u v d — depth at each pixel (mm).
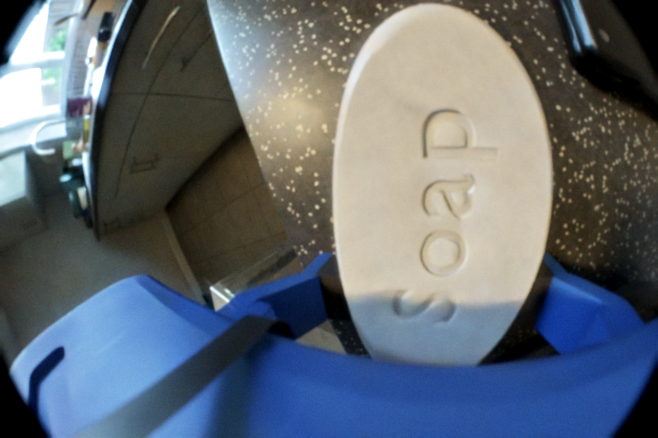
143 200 1256
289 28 62
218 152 1348
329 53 60
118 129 474
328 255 74
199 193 1575
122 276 1373
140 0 136
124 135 527
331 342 301
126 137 546
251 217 1373
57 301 667
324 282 62
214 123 884
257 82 75
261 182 1252
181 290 1914
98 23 235
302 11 58
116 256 1368
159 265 1775
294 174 80
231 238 1536
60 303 691
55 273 723
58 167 677
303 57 64
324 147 72
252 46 70
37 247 582
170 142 806
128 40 219
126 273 1421
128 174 794
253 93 77
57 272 746
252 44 70
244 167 1278
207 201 1550
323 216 80
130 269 1472
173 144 841
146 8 177
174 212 1889
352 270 51
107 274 1234
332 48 59
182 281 1961
